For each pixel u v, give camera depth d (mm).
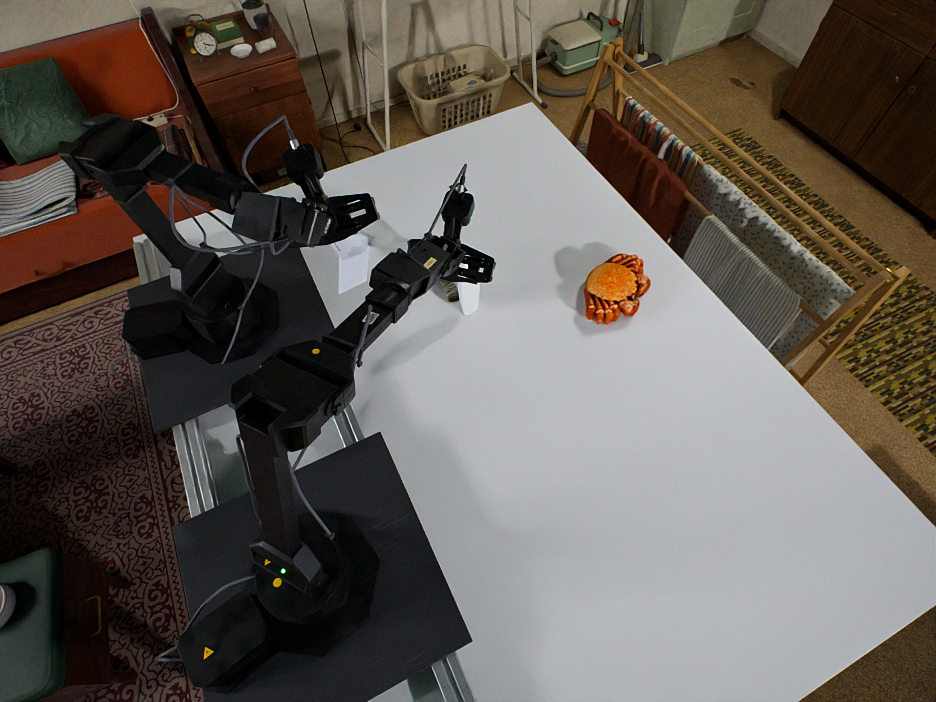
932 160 2260
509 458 982
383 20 2253
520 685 795
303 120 2454
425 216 1315
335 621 798
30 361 2189
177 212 2208
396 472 926
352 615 802
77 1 2079
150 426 2018
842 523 904
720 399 1032
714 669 799
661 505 928
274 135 2446
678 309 1146
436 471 973
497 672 805
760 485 942
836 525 902
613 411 1025
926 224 2446
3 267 2054
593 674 800
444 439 1005
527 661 811
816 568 868
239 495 960
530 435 1004
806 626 825
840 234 1216
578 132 1813
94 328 2268
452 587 869
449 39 2904
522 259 1233
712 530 904
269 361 582
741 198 1469
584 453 982
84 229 2082
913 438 1910
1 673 1238
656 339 1108
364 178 1395
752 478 949
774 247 1429
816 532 897
